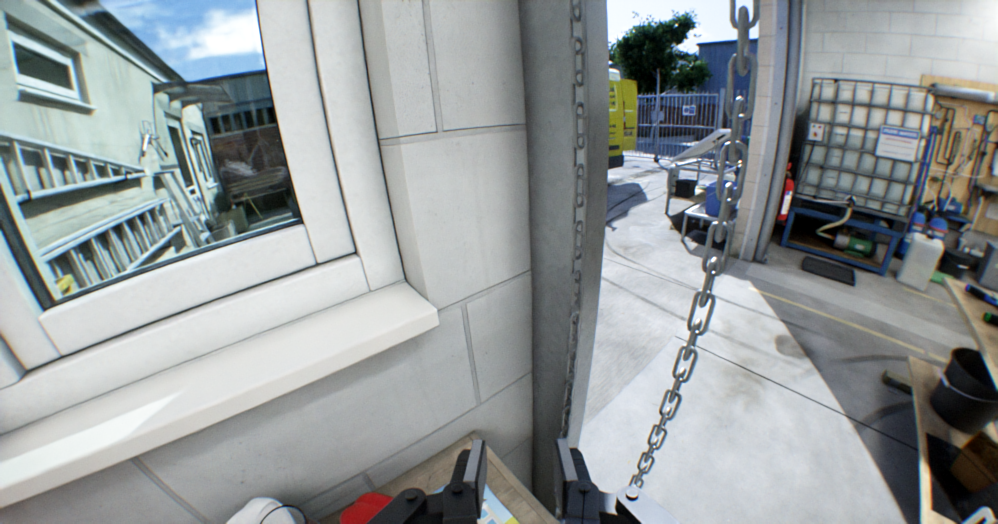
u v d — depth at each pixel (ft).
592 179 1.184
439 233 1.235
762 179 6.495
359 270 1.306
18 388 0.526
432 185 1.151
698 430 3.432
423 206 1.155
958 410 1.657
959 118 4.372
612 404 4.065
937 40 4.151
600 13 0.944
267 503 0.944
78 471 0.515
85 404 0.703
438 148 1.117
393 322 1.151
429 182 1.139
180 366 0.931
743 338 4.817
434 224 1.208
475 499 0.390
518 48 1.173
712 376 4.197
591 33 0.948
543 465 2.283
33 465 0.438
